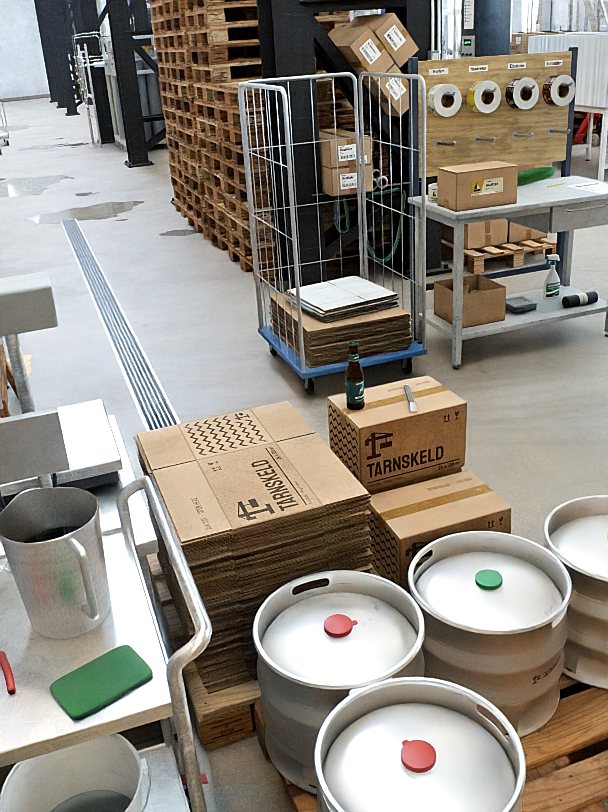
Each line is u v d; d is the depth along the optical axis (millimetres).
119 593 1473
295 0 5007
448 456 2663
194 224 8191
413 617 1931
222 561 2027
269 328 4722
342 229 6067
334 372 4130
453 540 2158
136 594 1467
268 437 2430
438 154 4436
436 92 4184
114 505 2036
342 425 2622
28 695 1249
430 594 1999
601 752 2047
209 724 2129
